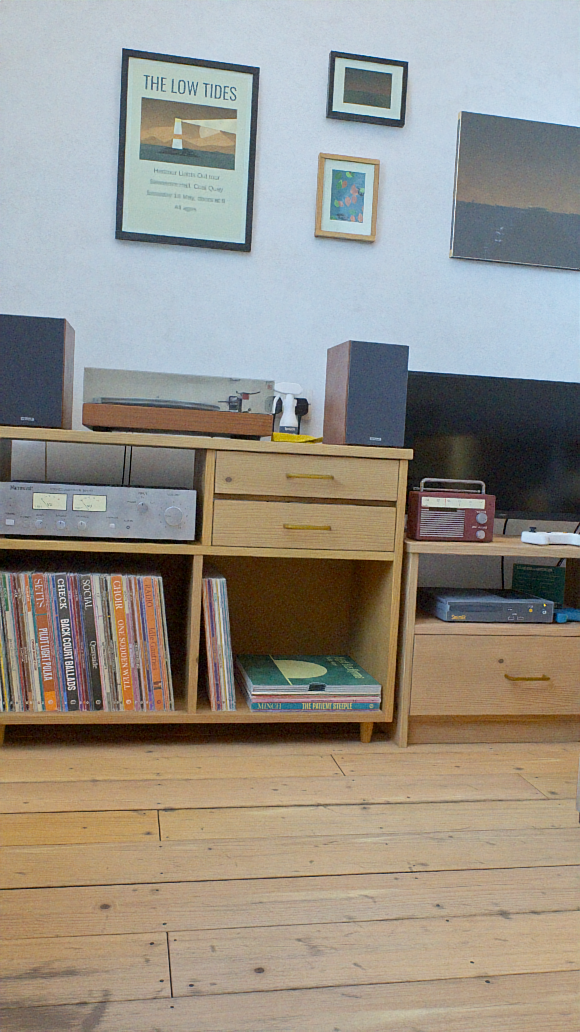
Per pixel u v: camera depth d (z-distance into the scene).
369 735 2.078
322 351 2.373
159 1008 1.038
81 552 2.242
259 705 2.004
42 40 2.178
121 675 1.948
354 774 1.866
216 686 1.989
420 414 2.262
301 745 2.040
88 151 2.219
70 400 2.038
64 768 1.813
